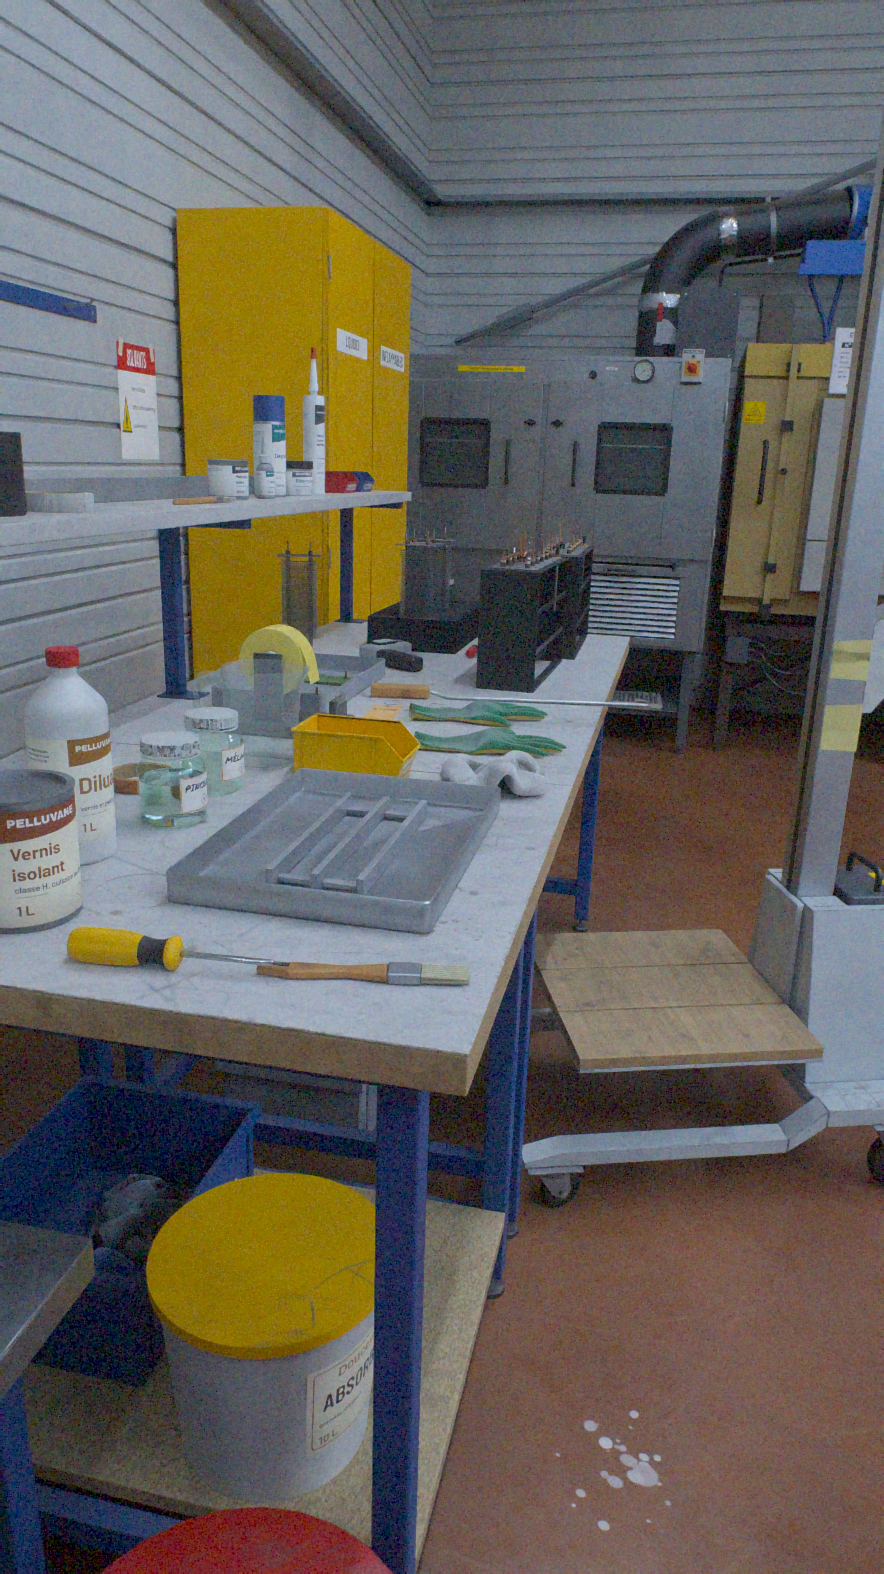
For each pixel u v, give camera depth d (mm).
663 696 5322
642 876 3490
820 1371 1583
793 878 2026
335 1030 852
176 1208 1555
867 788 4558
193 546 3213
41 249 2402
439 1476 1231
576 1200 1938
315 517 3105
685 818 4084
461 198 5436
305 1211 1274
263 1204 1284
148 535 3011
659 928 3099
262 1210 1273
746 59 5075
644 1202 1939
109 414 2750
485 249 5573
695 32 5089
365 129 4304
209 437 3105
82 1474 1201
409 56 4985
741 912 3231
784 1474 1416
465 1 5262
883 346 1723
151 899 1088
